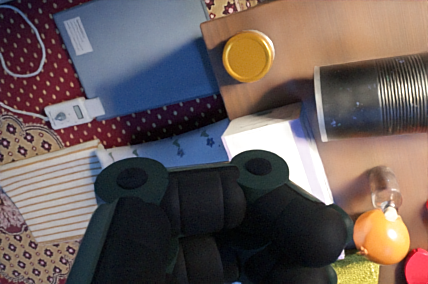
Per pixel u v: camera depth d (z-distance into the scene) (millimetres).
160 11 893
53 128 1102
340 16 506
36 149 1146
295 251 65
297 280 69
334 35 516
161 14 895
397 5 486
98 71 987
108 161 999
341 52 521
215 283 76
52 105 1051
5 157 1183
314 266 65
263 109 576
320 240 63
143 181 68
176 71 937
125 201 64
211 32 553
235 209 70
